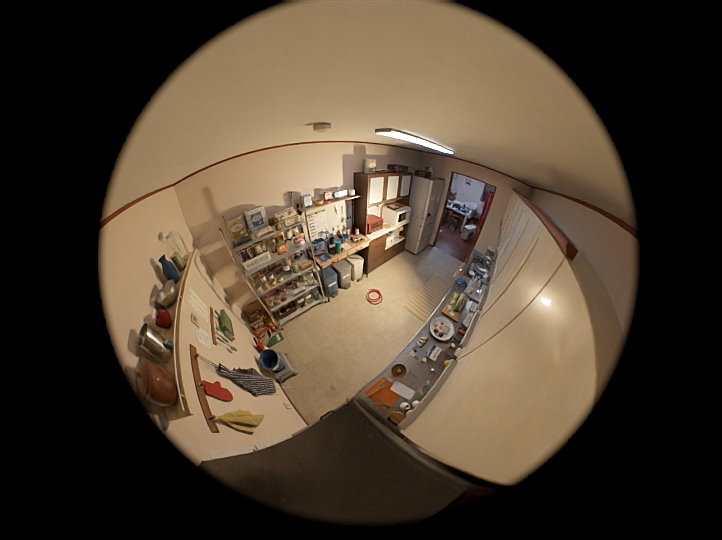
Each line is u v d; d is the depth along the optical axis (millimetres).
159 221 353
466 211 4708
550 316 151
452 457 79
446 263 3491
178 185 576
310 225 2084
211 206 999
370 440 157
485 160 1195
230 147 519
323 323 2222
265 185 1376
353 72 134
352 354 1867
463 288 1769
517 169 775
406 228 3354
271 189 1454
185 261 581
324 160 1721
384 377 997
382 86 192
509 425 62
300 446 152
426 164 3075
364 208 2324
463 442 103
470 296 1632
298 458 109
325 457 119
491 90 90
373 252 2818
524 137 190
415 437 239
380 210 2878
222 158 767
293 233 1858
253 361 1172
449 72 92
